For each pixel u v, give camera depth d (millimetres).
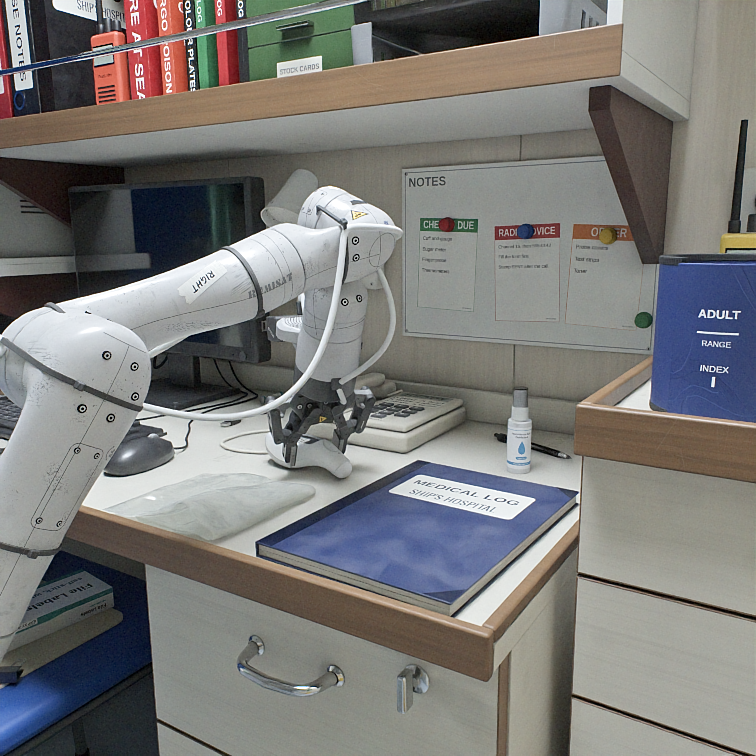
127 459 934
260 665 719
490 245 1140
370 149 1233
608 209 1034
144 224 1332
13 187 1365
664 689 618
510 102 810
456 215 1162
